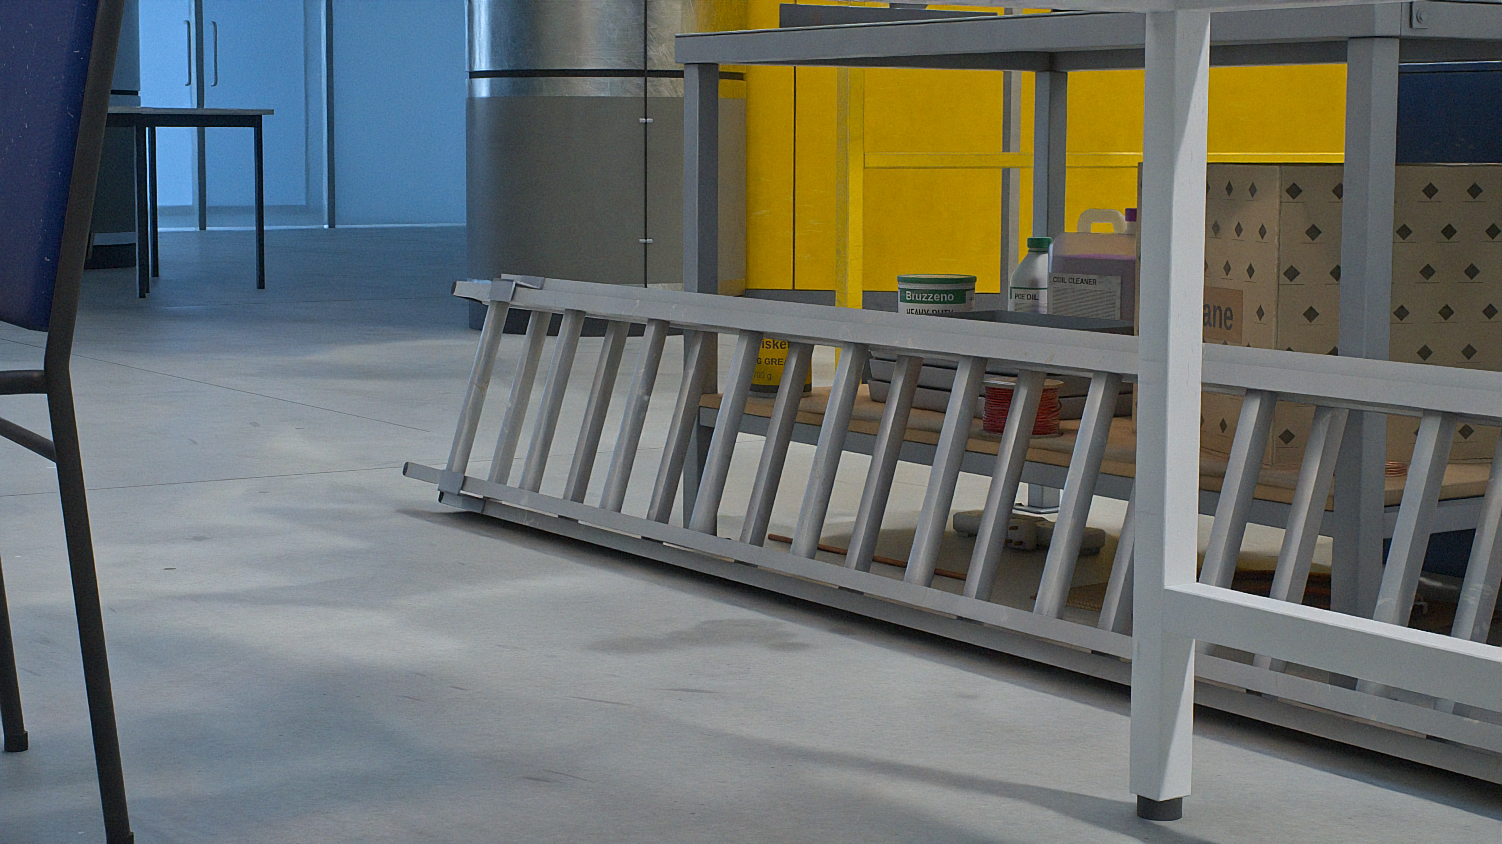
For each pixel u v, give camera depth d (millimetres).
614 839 2302
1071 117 8321
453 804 2420
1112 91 8286
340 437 5354
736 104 8278
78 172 2165
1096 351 2977
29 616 3353
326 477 4727
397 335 8090
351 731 2714
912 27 3407
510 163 8106
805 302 8562
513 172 8102
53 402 2175
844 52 3537
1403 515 2573
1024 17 3222
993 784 2504
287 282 10968
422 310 9252
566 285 4108
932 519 3178
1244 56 3887
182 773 2533
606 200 8022
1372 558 2825
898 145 8444
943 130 8409
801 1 8457
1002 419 3372
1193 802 2440
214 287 10585
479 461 4970
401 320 8747
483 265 8246
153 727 2729
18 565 3748
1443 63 3671
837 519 4237
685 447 3787
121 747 2639
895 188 8461
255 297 9947
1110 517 4273
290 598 3492
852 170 6200
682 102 8067
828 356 7389
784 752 2631
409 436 5377
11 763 2570
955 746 2660
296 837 2304
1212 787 2497
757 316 3561
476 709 2821
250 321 8667
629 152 8015
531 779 2515
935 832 2330
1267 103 8193
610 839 2302
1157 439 2336
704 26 8096
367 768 2556
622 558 3835
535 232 8079
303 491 4540
